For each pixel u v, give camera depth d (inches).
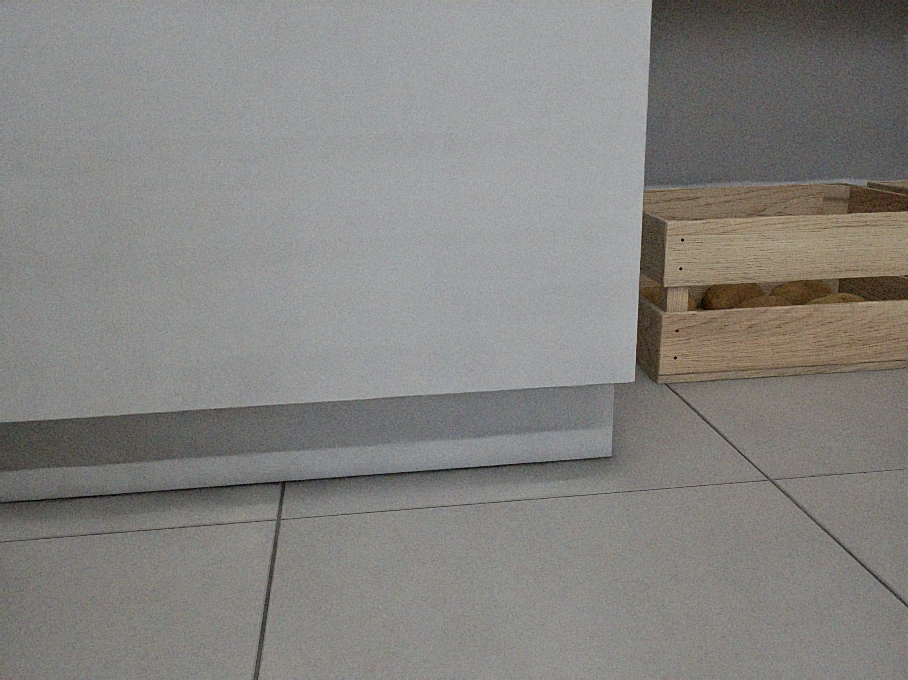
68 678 20.84
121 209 25.09
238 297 26.31
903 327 41.00
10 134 24.09
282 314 26.65
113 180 24.82
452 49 25.03
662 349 39.63
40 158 24.38
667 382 40.24
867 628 22.16
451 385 28.10
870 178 53.19
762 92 50.68
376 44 24.71
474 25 24.92
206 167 25.07
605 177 26.77
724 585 24.16
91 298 25.72
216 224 25.58
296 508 29.05
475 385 28.22
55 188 24.67
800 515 27.95
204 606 23.63
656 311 39.82
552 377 28.51
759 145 51.61
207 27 23.97
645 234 40.71
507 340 27.91
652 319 40.41
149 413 29.43
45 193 24.67
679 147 50.98
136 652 21.75
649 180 51.32
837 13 49.92
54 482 29.69
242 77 24.48
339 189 25.77
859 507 28.38
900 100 51.98
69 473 29.67
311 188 25.65
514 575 24.85
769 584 24.17
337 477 31.30
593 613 23.00
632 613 22.97
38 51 23.57
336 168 25.58
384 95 25.15
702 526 27.38
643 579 24.53
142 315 26.07
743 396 38.51
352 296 26.78
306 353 27.12
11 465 29.31
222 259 25.91
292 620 22.95
